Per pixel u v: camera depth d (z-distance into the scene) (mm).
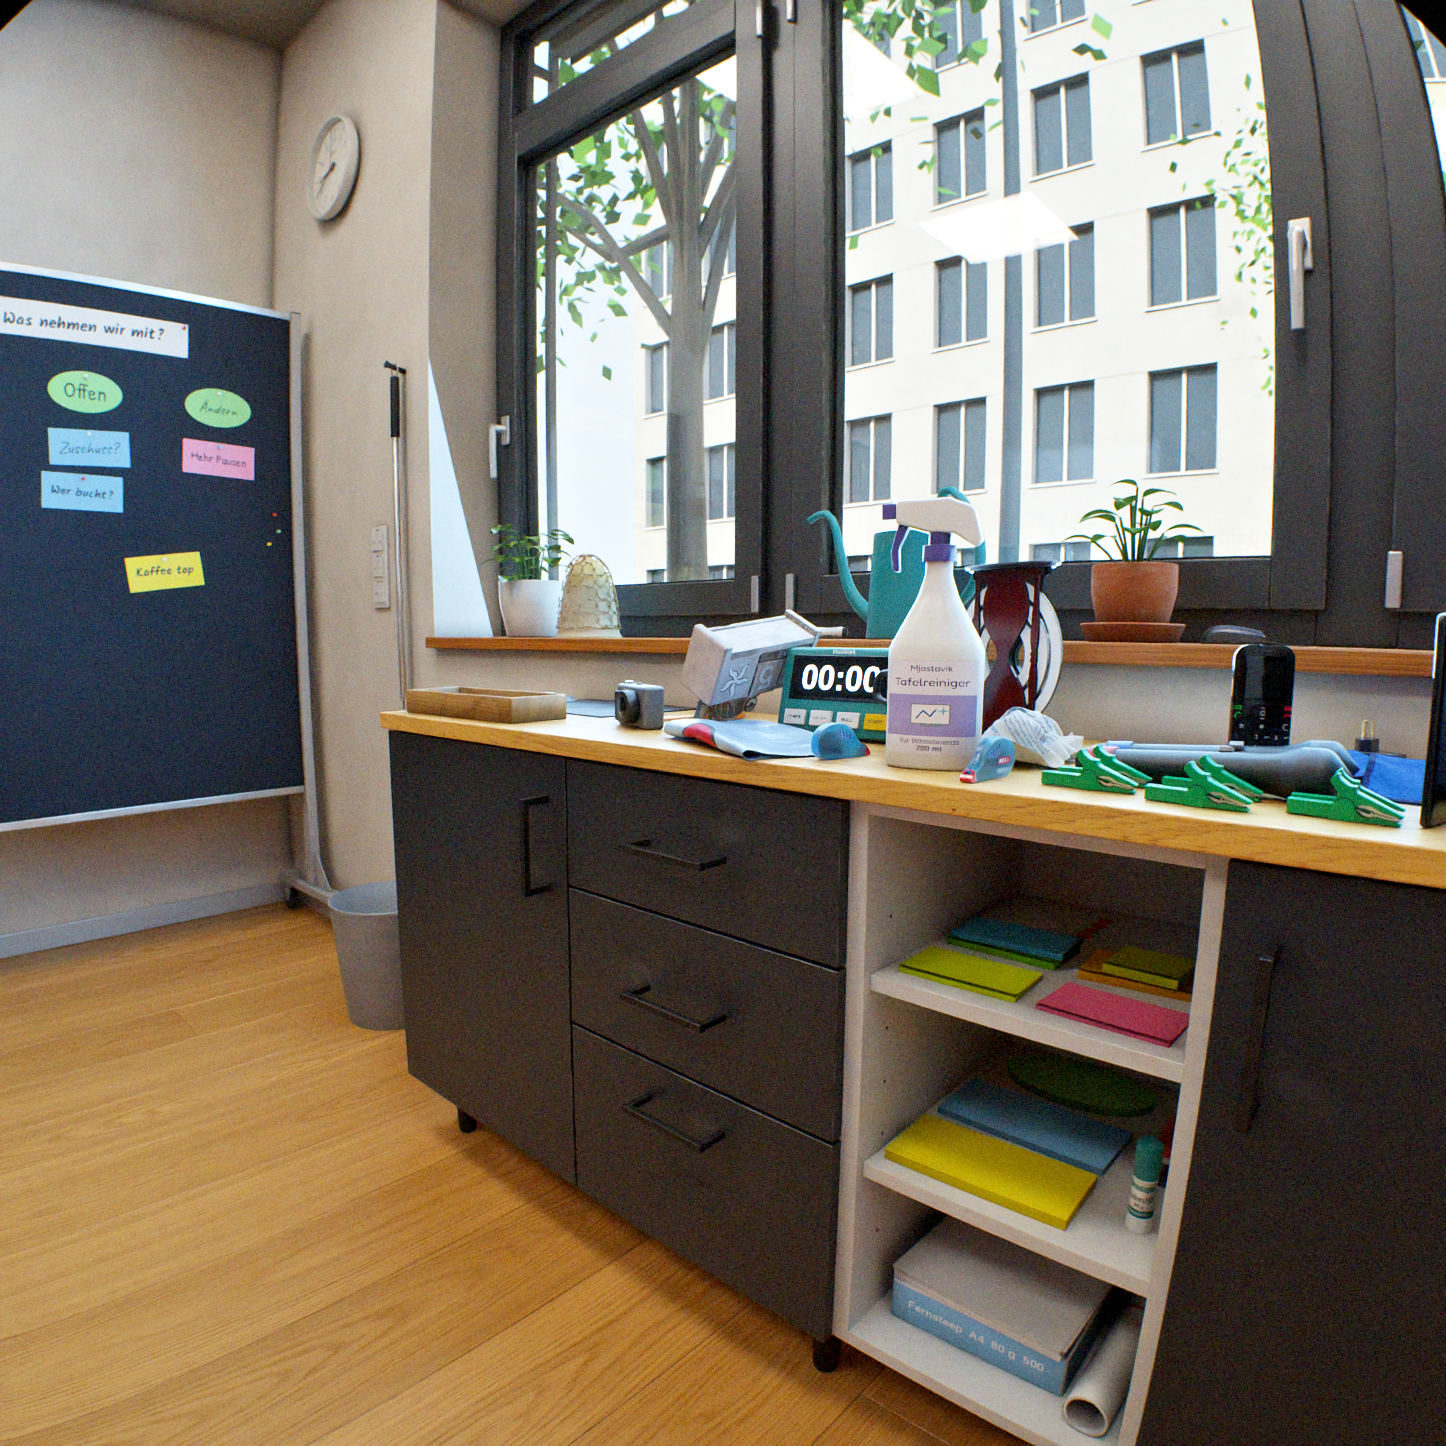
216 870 2816
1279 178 1034
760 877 953
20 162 2126
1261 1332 633
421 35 2043
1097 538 1196
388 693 2402
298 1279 1187
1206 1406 664
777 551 1693
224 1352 1034
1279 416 1081
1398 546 1005
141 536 2276
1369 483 1035
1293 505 1083
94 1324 1048
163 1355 1013
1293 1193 615
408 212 2132
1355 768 710
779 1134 971
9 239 2153
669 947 1065
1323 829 592
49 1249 1185
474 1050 1409
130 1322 1063
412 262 2134
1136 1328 879
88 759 2230
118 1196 1338
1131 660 1056
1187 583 1186
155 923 2674
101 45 2209
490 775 1296
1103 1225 811
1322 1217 601
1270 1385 627
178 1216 1304
